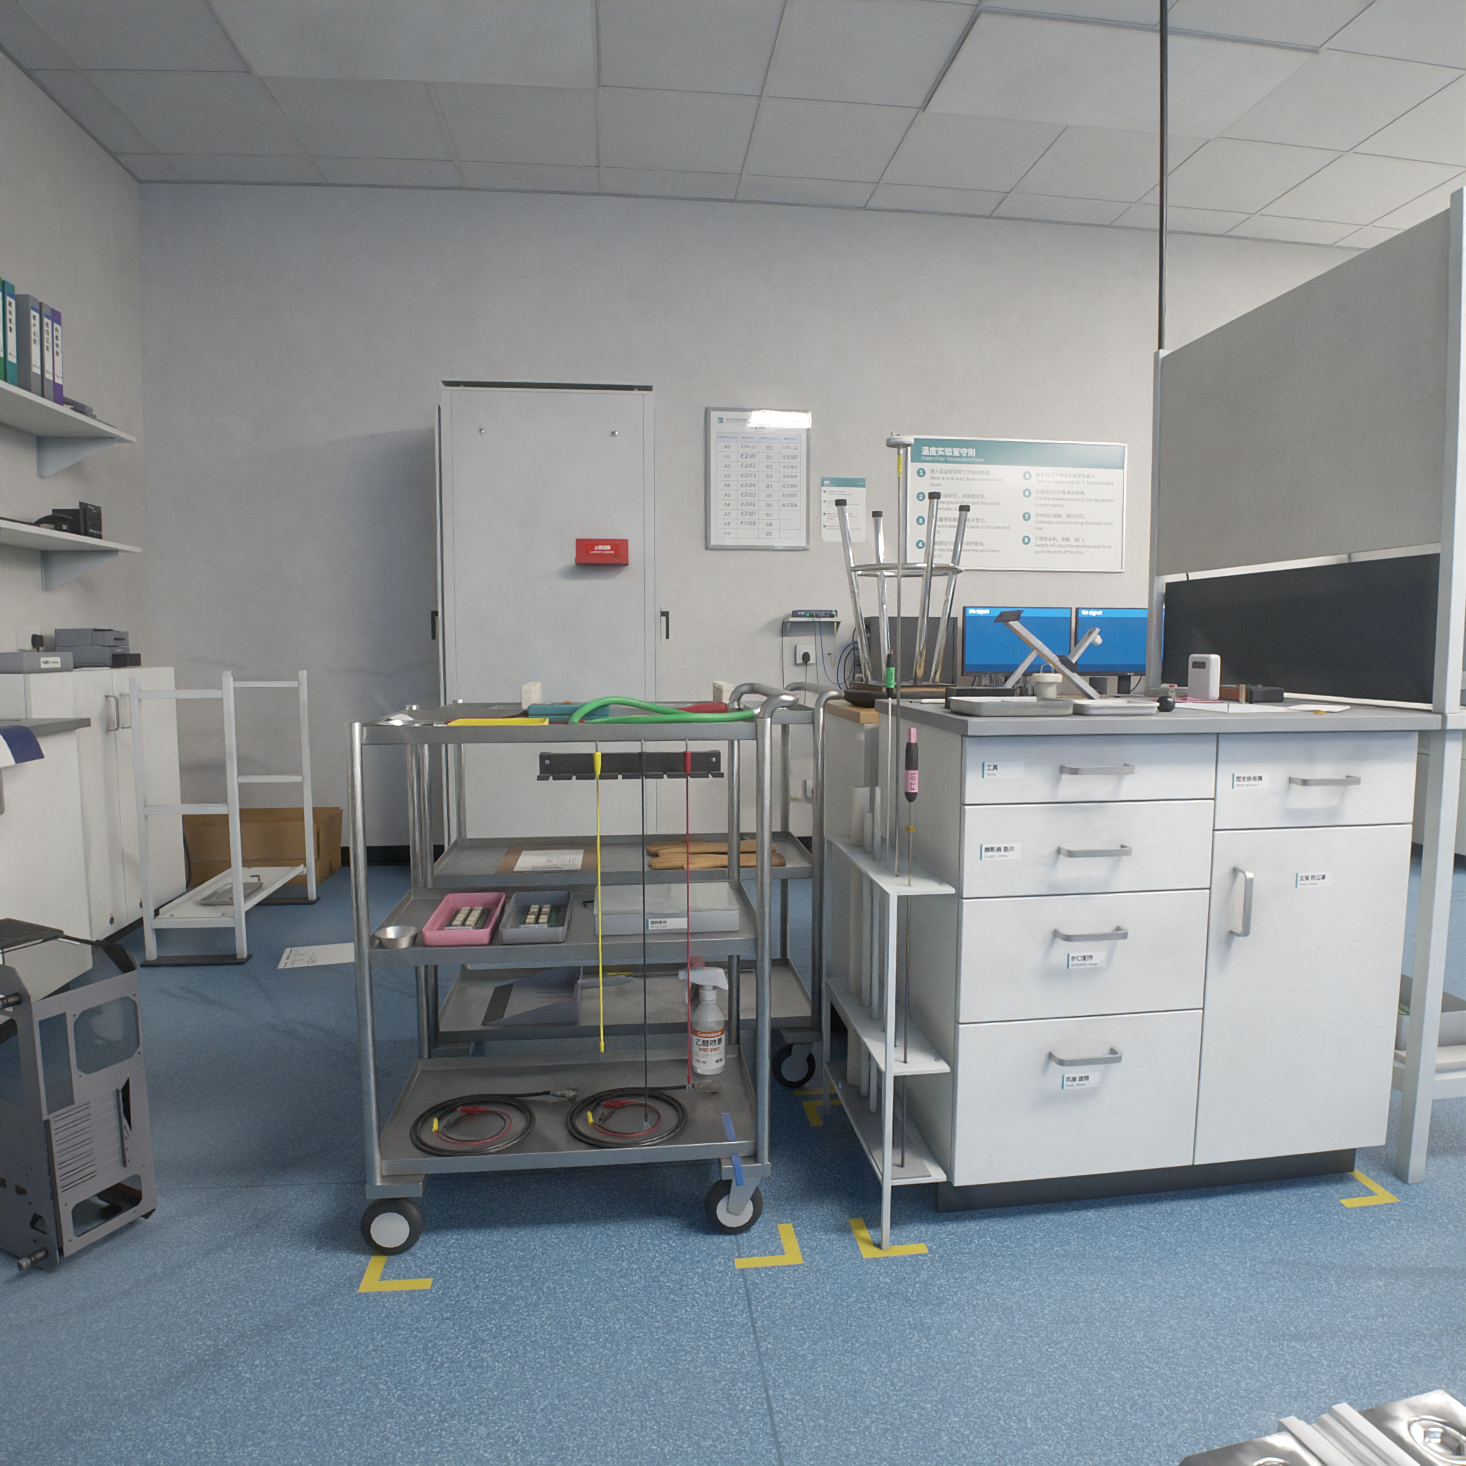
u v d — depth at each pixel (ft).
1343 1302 4.561
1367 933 5.344
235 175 12.862
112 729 9.913
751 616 14.515
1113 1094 5.235
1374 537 5.814
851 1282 4.820
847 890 7.325
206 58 10.155
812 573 14.569
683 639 14.422
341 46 9.971
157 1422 3.823
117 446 12.533
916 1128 5.659
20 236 10.286
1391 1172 5.718
